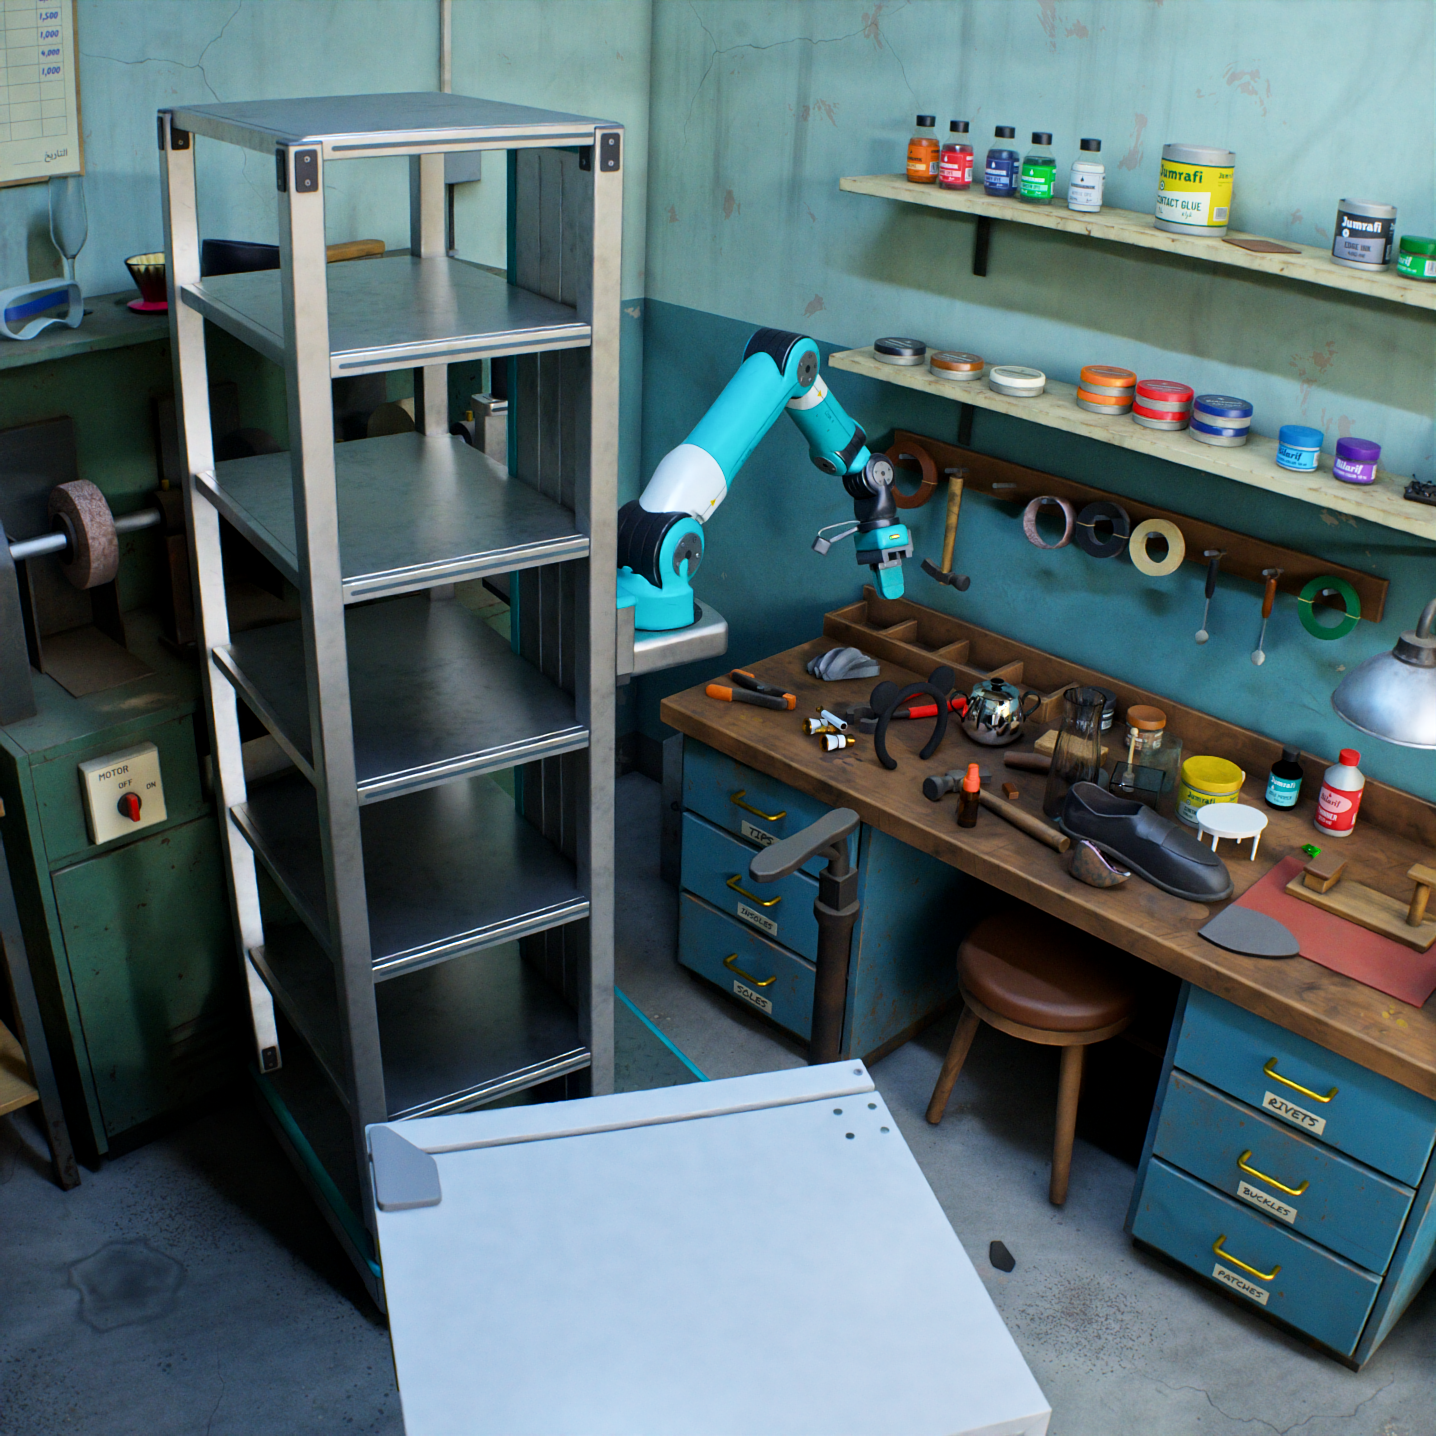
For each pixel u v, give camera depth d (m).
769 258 3.044
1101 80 2.427
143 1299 2.209
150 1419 2.004
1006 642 2.880
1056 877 2.277
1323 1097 1.996
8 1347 2.087
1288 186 2.260
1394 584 2.325
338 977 1.946
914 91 2.689
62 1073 2.410
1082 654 2.788
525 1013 2.297
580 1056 2.216
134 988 2.362
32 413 2.324
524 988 2.353
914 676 2.893
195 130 1.788
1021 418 2.493
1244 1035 2.101
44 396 2.330
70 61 2.253
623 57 3.061
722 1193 1.339
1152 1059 2.866
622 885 3.347
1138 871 2.283
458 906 2.084
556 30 2.921
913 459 2.905
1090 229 2.301
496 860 2.194
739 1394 1.136
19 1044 2.405
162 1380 2.071
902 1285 1.246
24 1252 2.266
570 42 2.955
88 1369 2.072
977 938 2.507
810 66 2.833
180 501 2.325
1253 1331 2.249
